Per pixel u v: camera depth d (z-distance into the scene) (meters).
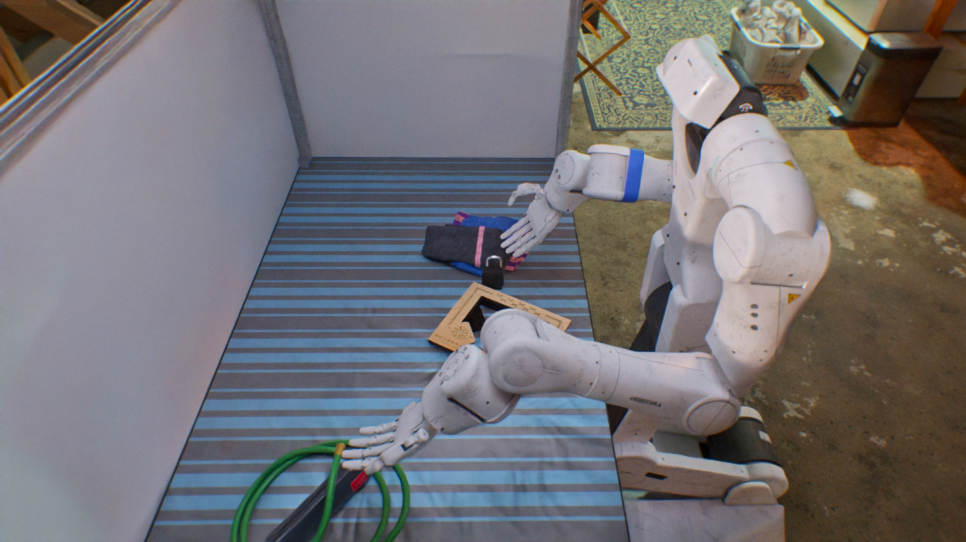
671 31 4.562
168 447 1.071
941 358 2.287
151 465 1.018
